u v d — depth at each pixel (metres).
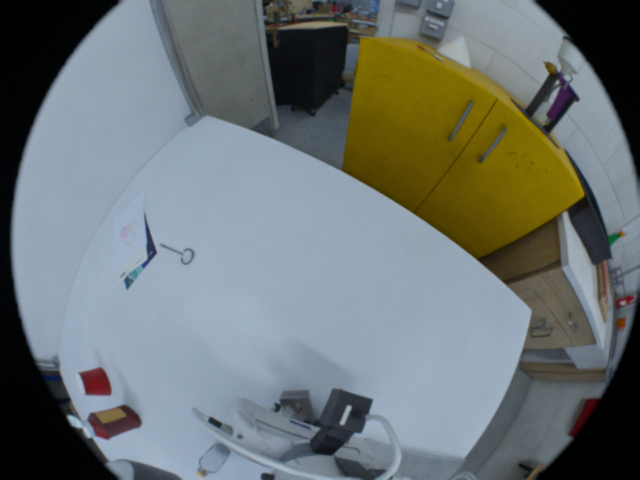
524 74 0.228
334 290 0.315
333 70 1.422
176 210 0.363
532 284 0.328
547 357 0.532
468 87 0.235
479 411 0.208
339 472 0.073
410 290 0.318
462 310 0.303
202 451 0.161
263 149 0.435
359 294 0.314
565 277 0.215
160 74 0.274
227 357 0.260
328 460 0.089
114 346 0.217
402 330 0.291
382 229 0.361
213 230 0.347
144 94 0.275
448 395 0.236
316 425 0.206
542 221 0.298
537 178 0.249
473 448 0.533
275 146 0.440
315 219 0.363
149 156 0.432
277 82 1.330
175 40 0.208
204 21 0.361
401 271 0.331
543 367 0.546
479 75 0.291
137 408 0.165
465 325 0.291
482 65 0.332
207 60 0.579
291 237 0.348
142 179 0.405
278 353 0.270
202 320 0.280
